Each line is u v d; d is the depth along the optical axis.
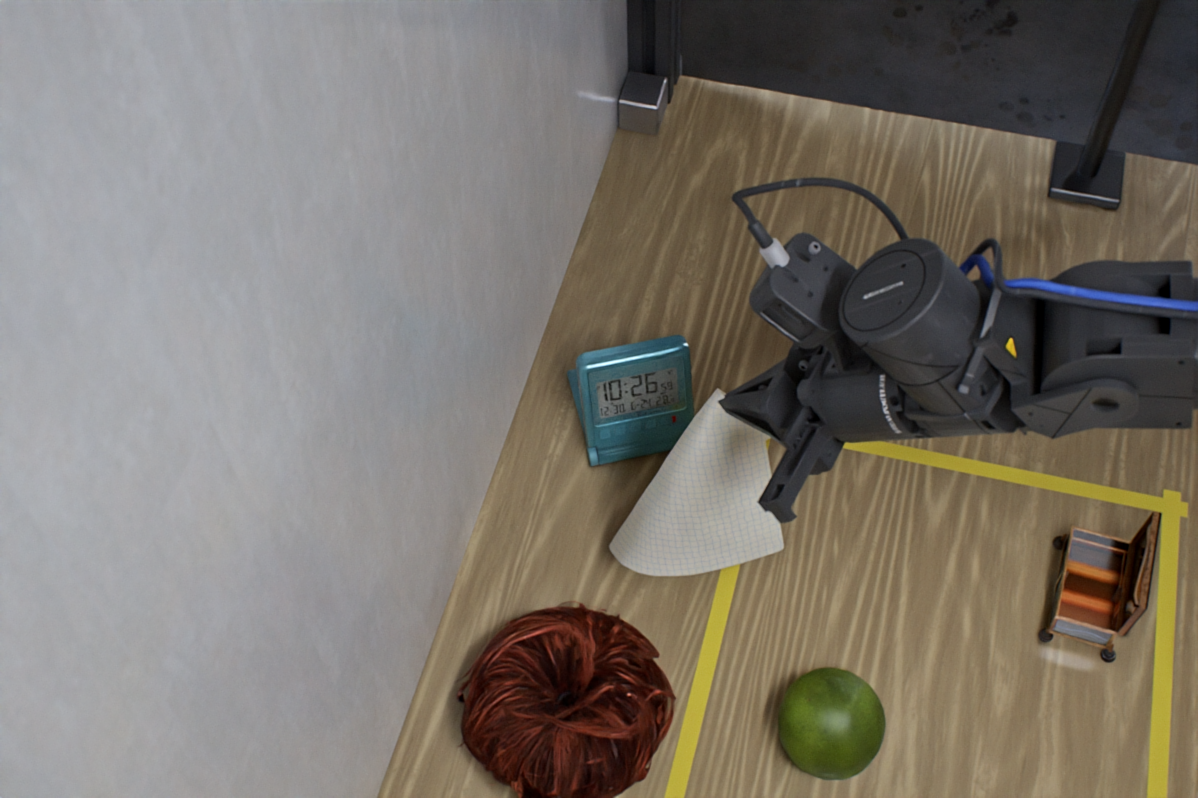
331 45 0.663
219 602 0.669
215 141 0.572
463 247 0.935
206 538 0.640
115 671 0.581
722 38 2.704
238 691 0.714
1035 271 1.239
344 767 0.914
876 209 1.280
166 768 0.649
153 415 0.568
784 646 1.058
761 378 0.890
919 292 0.717
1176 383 0.702
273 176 0.631
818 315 0.777
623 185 1.301
